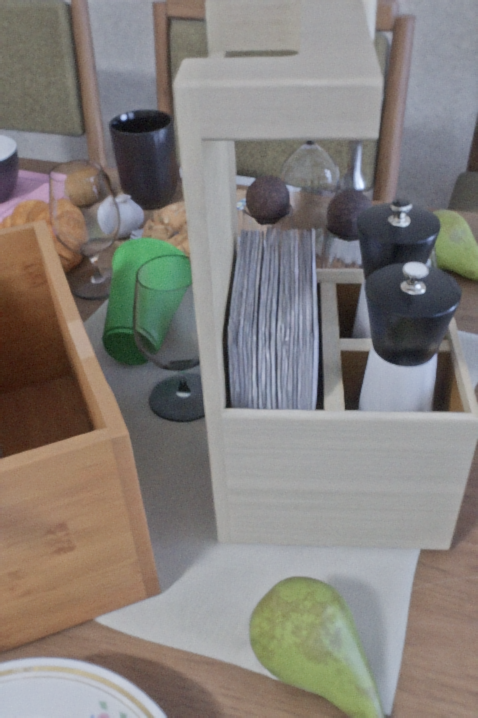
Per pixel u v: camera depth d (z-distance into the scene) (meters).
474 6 1.504
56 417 0.603
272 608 0.409
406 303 0.389
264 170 1.076
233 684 0.430
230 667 0.438
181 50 1.021
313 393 0.424
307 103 0.294
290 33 0.398
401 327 0.388
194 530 0.517
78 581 0.433
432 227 0.450
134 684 0.432
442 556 0.493
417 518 0.467
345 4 0.374
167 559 0.498
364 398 0.449
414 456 0.429
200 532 0.515
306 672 0.400
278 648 0.398
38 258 0.564
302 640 0.395
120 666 0.441
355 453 0.430
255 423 0.419
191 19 1.005
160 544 0.508
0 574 0.402
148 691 0.428
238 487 0.458
